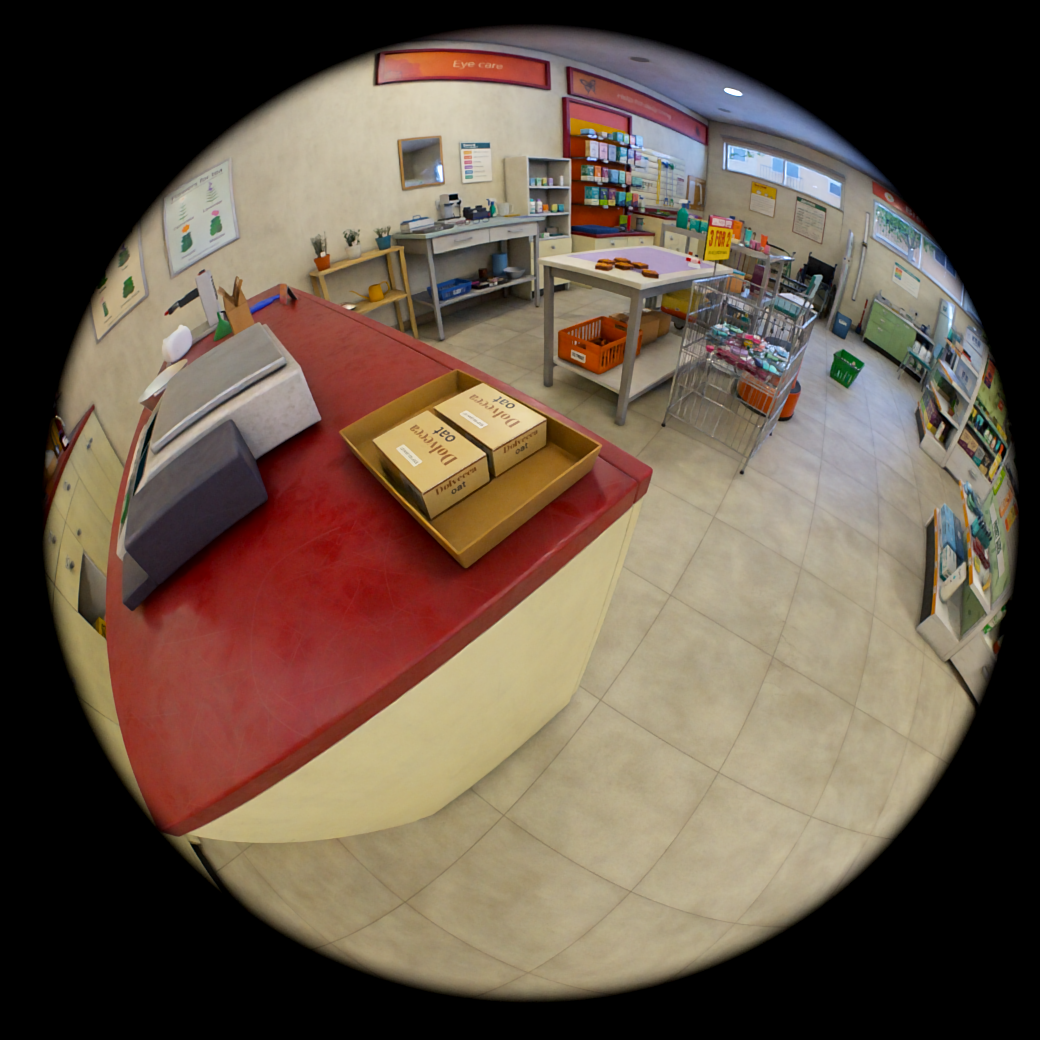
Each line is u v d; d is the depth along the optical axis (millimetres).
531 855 717
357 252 1970
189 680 189
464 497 300
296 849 635
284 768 174
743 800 756
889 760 659
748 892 513
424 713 280
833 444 1808
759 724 910
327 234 1855
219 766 151
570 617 410
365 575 260
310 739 181
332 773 227
